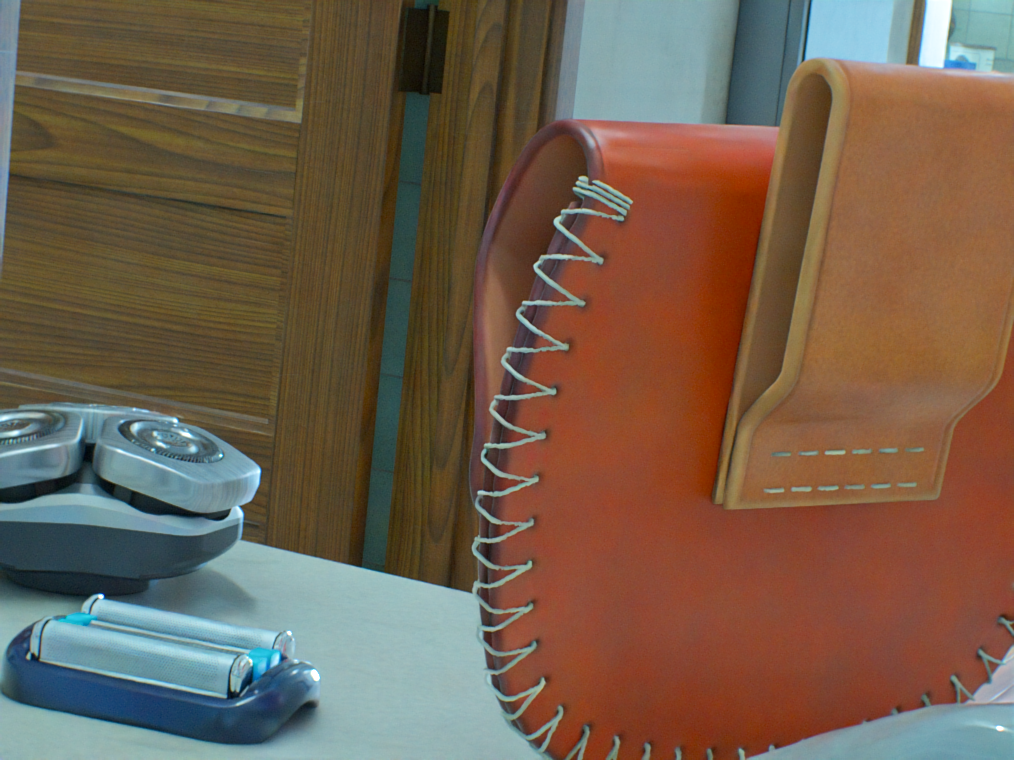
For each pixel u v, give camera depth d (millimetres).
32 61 2949
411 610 553
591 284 406
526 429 407
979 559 476
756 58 3147
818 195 409
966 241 429
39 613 520
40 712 455
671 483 427
